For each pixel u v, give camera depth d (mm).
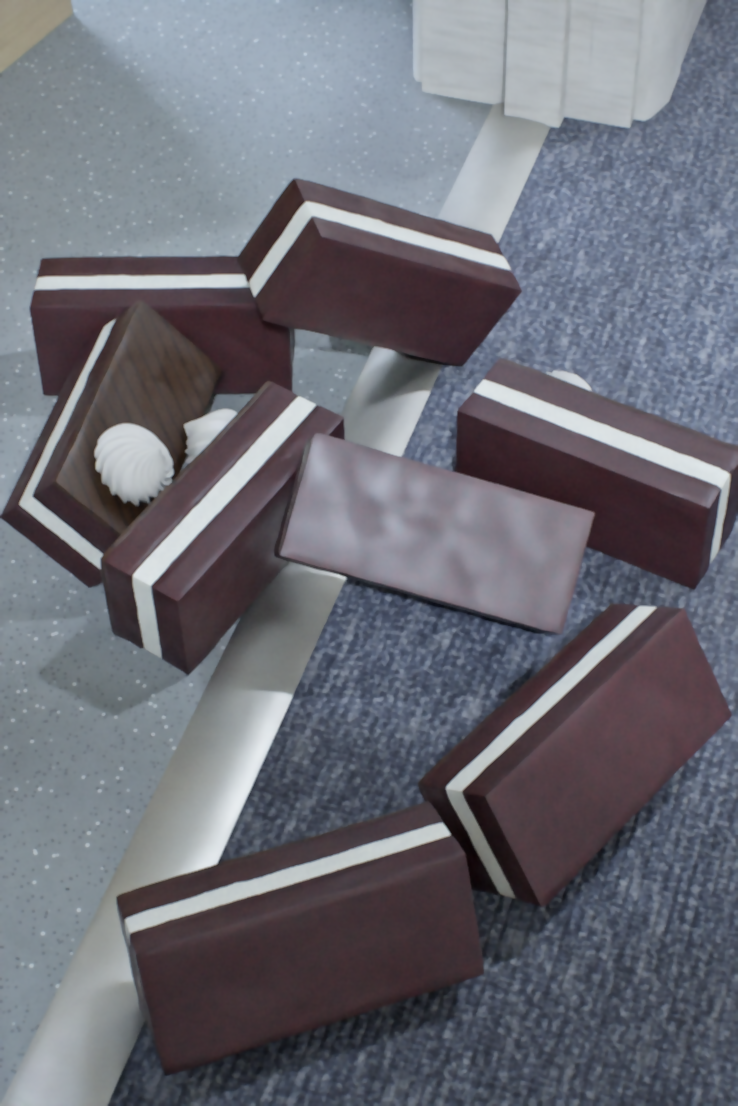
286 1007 690
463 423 864
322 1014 695
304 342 972
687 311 983
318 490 792
